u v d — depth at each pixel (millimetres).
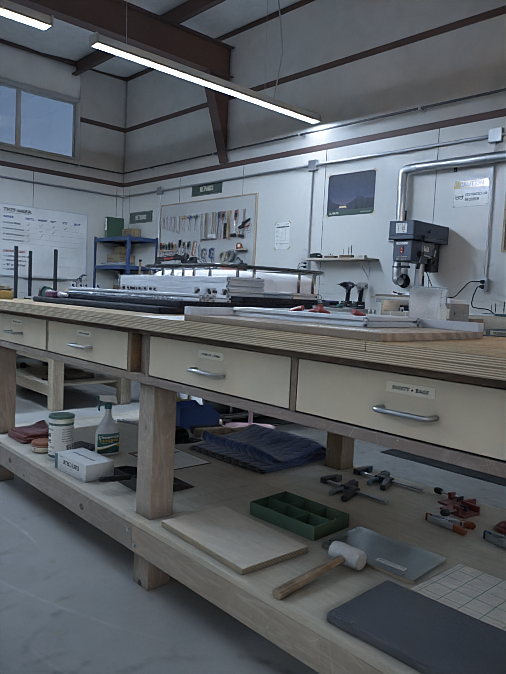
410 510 2131
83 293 2625
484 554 1785
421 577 1616
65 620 1751
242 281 2410
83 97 8140
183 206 7560
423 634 1295
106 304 2283
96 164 8357
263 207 6529
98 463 2293
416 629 1314
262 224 6545
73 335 2215
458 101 4848
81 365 2172
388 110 5339
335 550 1665
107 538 2336
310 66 6007
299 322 1503
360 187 5568
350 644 1286
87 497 2156
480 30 4703
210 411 3300
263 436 2869
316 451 2700
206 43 6647
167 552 1787
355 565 1617
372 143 5465
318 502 2167
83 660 1568
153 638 1682
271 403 1451
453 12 4868
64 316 2156
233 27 6738
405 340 1256
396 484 2426
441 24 4948
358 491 2267
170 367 1761
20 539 2288
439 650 1238
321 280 5937
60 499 2317
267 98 5344
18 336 2598
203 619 1793
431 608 1407
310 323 1477
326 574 1606
